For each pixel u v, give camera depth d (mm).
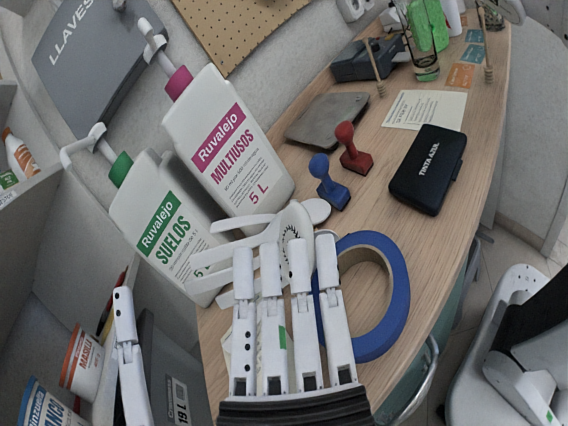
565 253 316
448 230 176
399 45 397
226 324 319
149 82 365
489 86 203
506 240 654
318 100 510
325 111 448
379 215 248
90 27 201
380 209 252
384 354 163
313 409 76
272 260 135
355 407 71
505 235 668
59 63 180
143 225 271
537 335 141
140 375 80
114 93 280
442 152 207
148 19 267
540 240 448
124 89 313
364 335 163
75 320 359
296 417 72
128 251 421
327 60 559
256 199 353
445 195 185
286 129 548
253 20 417
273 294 128
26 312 201
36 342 201
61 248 309
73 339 168
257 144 327
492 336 432
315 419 70
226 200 328
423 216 206
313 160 280
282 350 108
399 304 157
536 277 294
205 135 284
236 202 338
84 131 261
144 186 259
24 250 176
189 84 259
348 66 473
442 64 308
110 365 192
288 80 526
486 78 203
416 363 290
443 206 193
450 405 358
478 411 282
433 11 283
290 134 498
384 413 313
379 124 341
